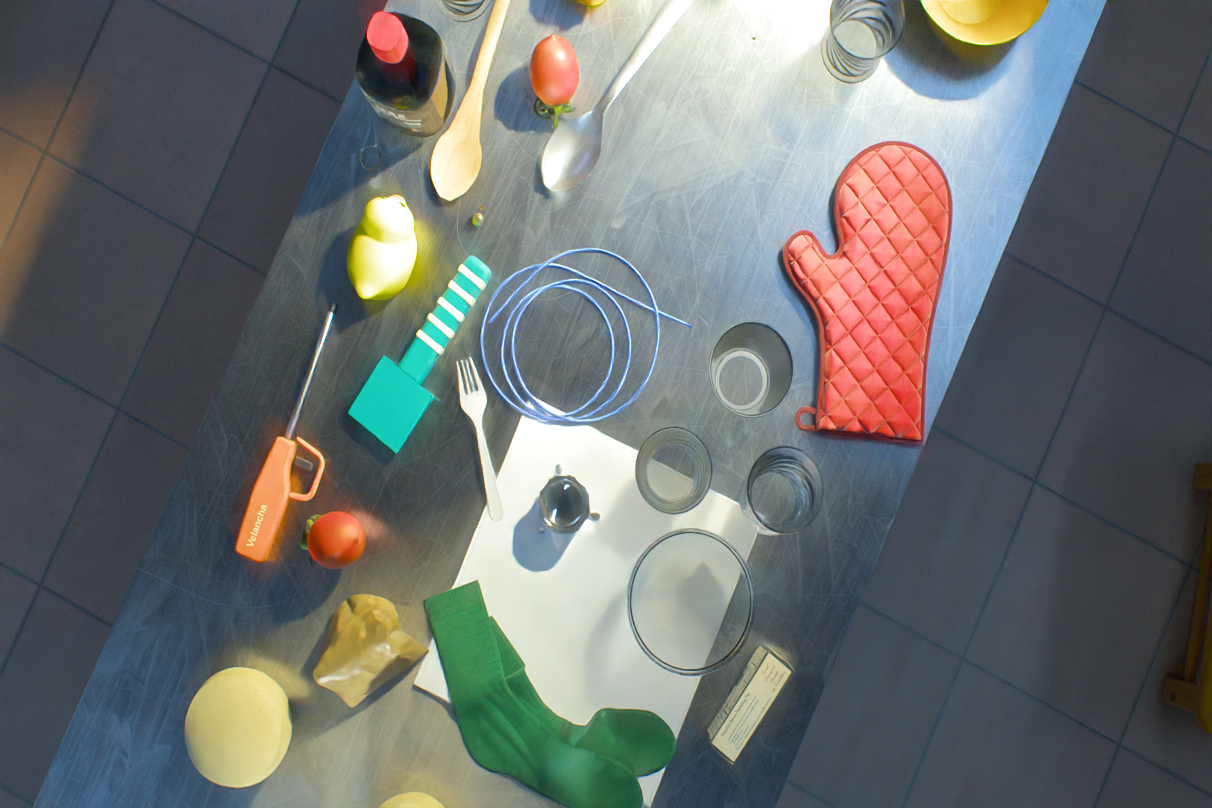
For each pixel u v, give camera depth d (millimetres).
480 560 1631
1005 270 2560
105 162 2570
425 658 1625
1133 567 2531
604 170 1660
